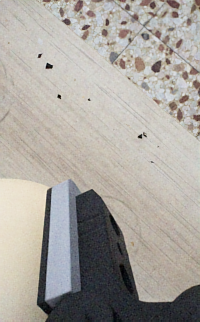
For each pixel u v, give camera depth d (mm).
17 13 279
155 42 1160
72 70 272
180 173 259
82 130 271
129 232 266
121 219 267
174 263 261
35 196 93
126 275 62
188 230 258
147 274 265
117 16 1180
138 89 263
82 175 272
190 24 1138
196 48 1137
